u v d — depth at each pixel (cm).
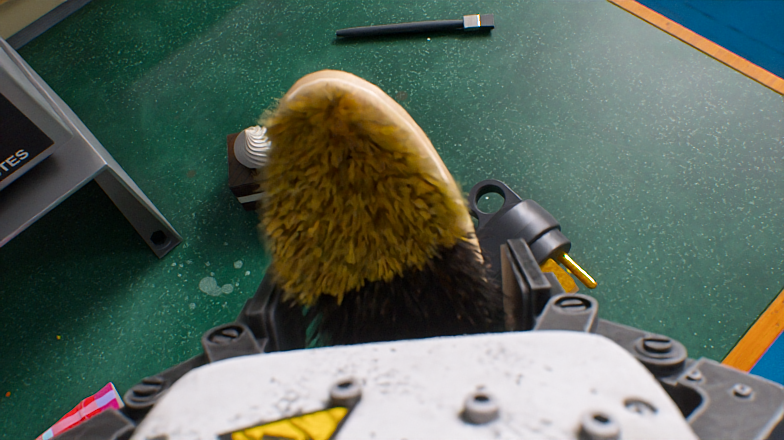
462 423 9.6
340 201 16.4
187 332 46.1
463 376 11.0
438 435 9.3
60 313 48.3
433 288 17.4
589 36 54.6
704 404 12.2
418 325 18.5
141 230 50.8
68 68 61.4
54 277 50.0
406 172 16.8
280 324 17.1
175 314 47.0
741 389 12.3
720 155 47.3
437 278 18.5
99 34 63.2
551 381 10.7
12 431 44.2
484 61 54.9
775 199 45.1
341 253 17.0
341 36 58.1
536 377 10.8
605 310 42.8
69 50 62.6
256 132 46.4
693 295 42.5
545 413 9.7
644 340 14.0
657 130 49.1
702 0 155.4
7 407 45.2
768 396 12.2
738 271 42.9
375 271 16.7
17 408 45.0
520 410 9.9
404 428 9.6
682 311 42.1
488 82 53.7
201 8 63.1
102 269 49.7
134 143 55.6
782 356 112.9
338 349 12.9
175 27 62.2
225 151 53.8
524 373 11.0
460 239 17.1
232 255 48.8
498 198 48.1
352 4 60.5
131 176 53.9
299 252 17.4
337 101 17.9
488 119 51.8
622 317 42.4
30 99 35.9
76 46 62.8
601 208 46.5
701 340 41.0
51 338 47.4
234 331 15.8
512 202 43.3
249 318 16.2
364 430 9.6
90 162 39.9
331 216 16.7
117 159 55.0
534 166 49.0
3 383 46.1
